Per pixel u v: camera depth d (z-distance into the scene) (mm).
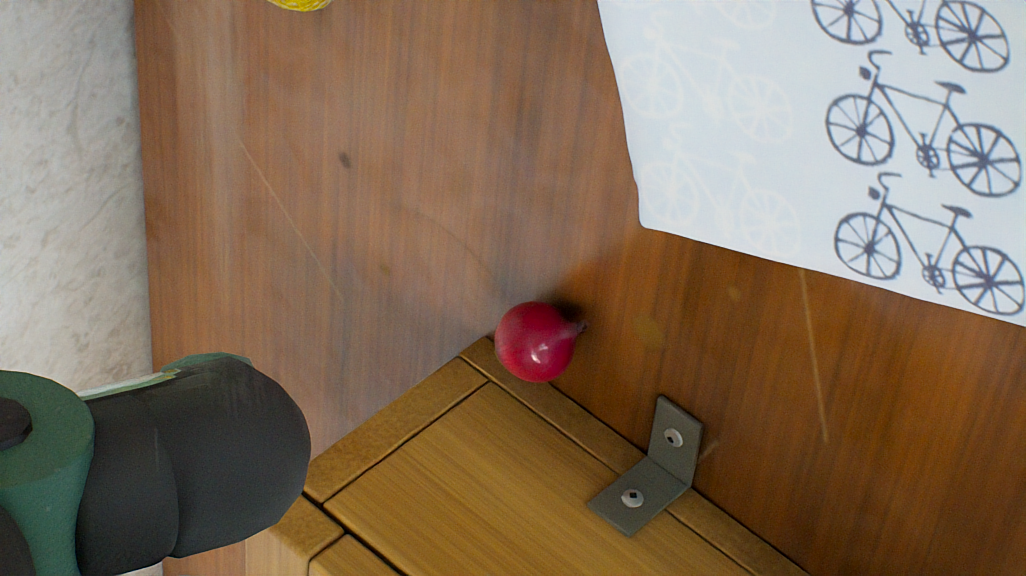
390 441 682
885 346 588
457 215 692
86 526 139
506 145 656
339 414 805
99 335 861
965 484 594
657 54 564
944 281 532
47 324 833
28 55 744
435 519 663
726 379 641
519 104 642
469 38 643
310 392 812
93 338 859
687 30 554
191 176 792
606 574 654
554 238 663
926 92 513
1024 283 516
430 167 688
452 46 650
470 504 668
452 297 717
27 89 753
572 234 656
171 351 871
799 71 536
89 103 780
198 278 826
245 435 143
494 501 669
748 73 548
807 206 553
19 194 780
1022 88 493
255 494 144
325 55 697
